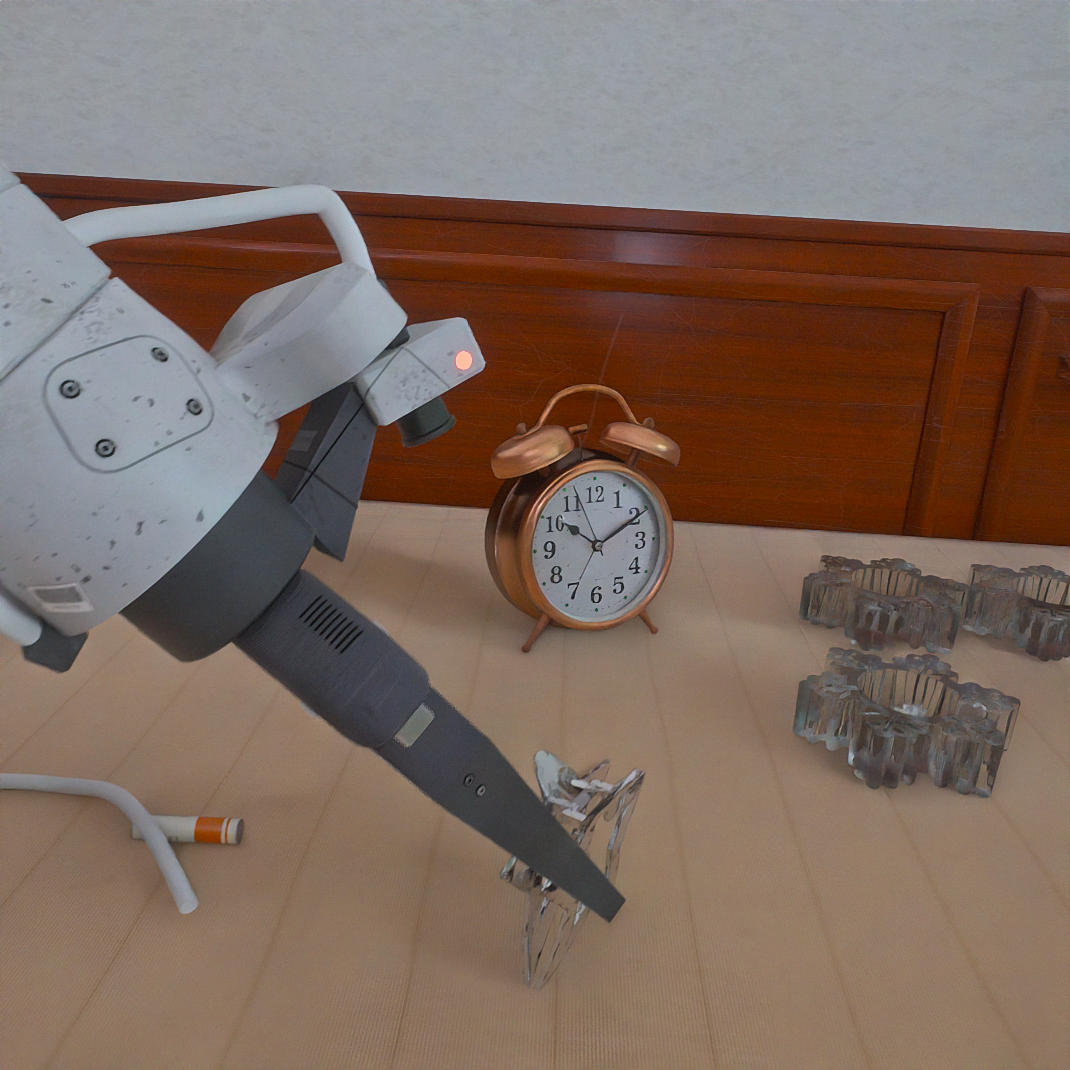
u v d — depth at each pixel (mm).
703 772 474
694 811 442
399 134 850
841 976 351
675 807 444
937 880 405
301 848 402
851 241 810
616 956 354
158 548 215
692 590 699
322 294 221
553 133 844
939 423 855
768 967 353
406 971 342
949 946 368
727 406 865
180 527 216
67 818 413
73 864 385
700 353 851
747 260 824
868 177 844
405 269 835
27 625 233
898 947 366
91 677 530
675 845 418
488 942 357
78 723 485
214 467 221
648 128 839
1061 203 843
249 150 860
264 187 818
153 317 227
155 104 852
